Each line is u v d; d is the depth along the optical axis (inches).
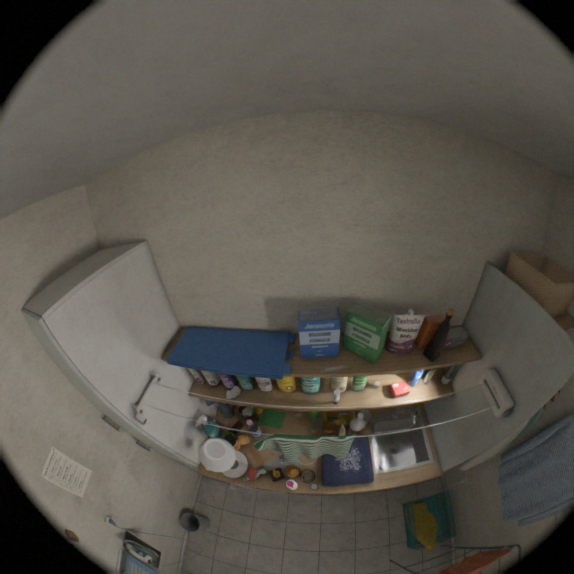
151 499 24.33
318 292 31.89
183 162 22.44
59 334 11.67
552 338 12.32
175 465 40.42
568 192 13.89
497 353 22.76
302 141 21.21
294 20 4.10
